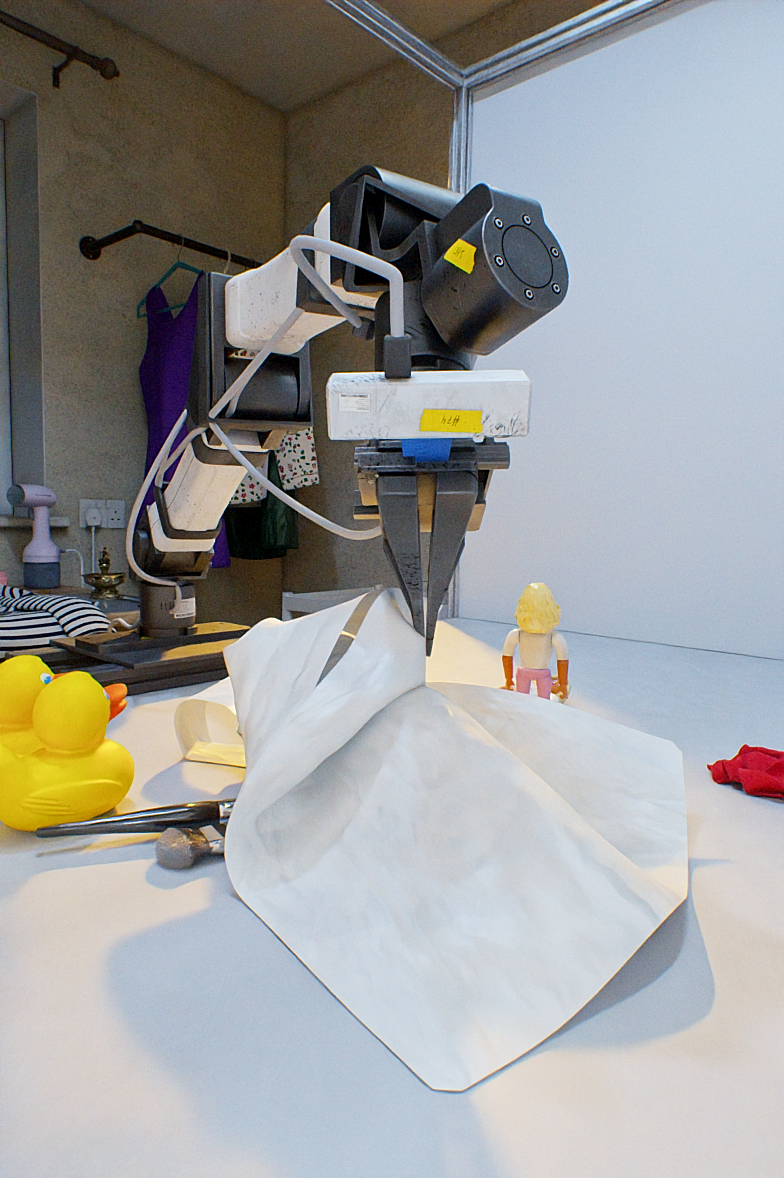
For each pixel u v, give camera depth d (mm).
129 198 2300
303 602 2079
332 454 2669
